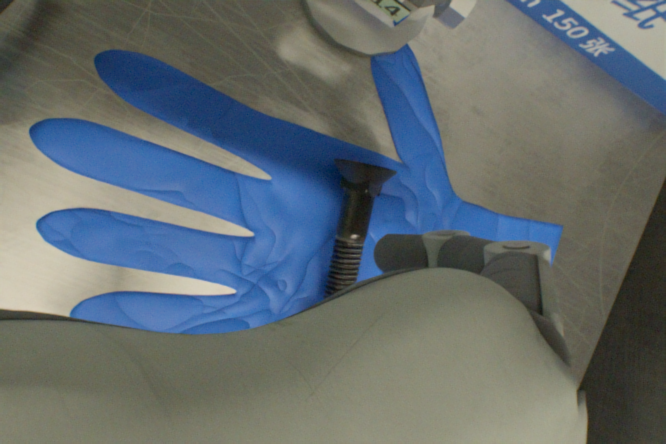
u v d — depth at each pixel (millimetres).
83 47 164
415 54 204
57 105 163
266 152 187
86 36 164
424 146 208
